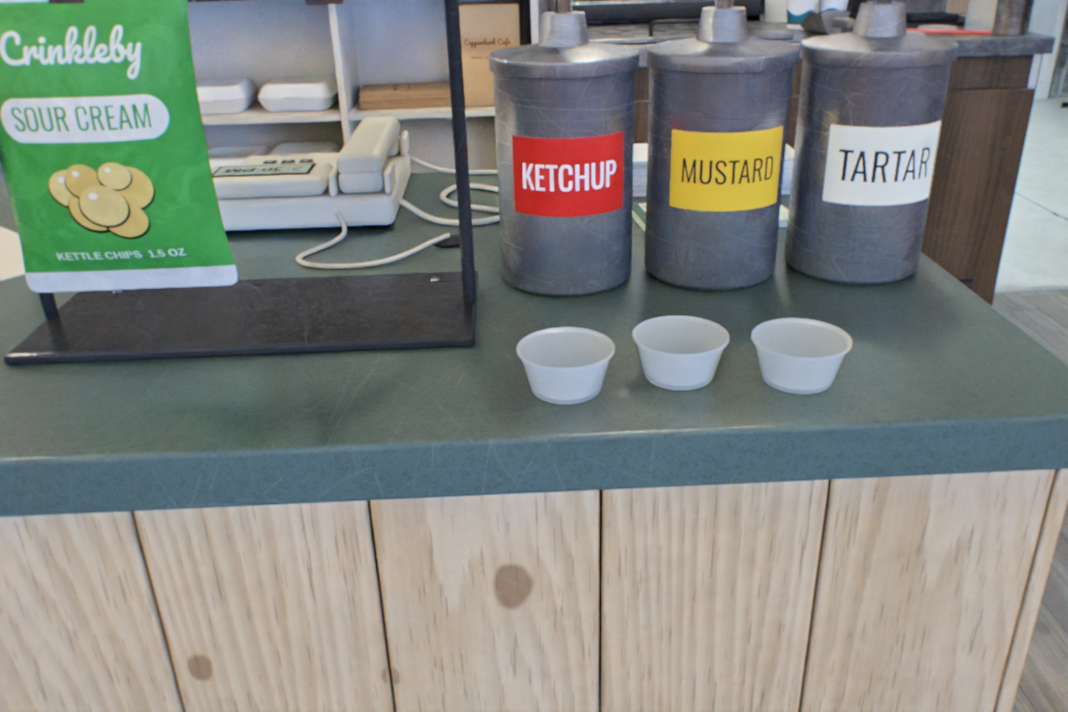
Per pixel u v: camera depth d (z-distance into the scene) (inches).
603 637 25.18
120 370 24.70
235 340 25.55
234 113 100.54
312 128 109.09
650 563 24.08
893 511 23.70
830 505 23.61
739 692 26.21
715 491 23.18
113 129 23.12
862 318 26.66
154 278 25.81
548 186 27.10
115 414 22.44
